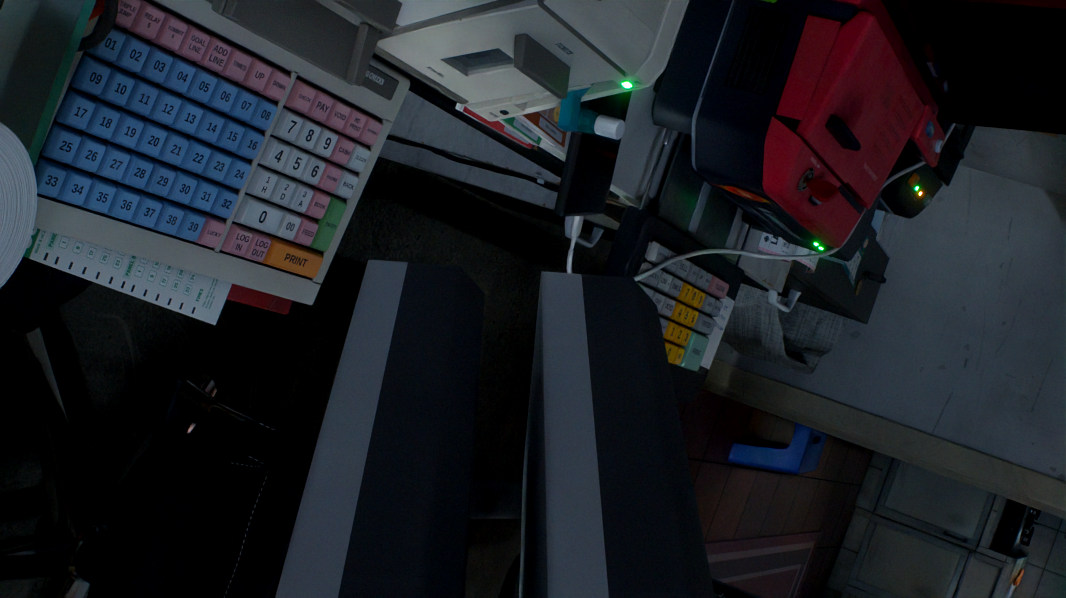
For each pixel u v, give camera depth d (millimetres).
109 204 681
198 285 791
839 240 1253
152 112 685
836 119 1052
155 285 759
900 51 1178
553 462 75
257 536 1274
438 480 73
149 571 1181
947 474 2897
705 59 1094
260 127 759
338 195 849
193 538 1206
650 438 78
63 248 688
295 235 827
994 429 2822
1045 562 6005
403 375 83
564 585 64
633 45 759
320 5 655
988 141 2636
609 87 809
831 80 1038
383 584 63
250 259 812
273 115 762
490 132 1148
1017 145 2573
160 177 706
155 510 1177
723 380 3113
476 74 775
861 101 1098
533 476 90
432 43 724
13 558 1454
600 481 73
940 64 1174
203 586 1228
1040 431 2775
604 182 1066
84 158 655
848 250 1338
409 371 83
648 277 1122
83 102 639
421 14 680
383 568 64
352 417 78
